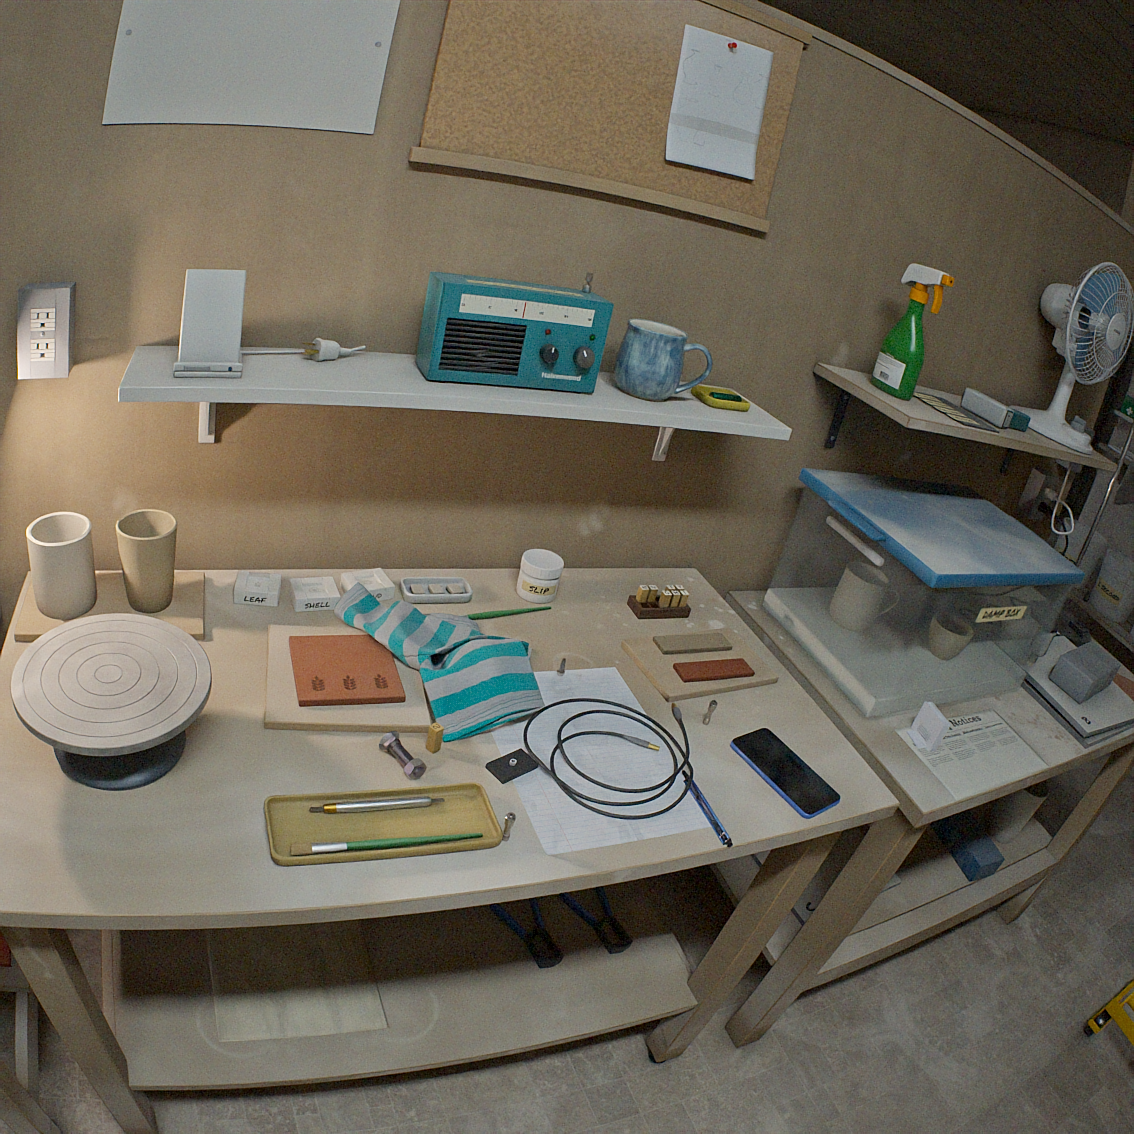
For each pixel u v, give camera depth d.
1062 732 1.231
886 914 1.426
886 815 0.932
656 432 1.228
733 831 0.848
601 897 1.361
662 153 0.973
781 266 1.135
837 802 0.906
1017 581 1.113
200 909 0.630
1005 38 2.034
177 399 0.804
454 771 0.859
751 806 0.889
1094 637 3.019
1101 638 2.980
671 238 1.060
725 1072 1.327
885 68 0.981
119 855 0.654
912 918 1.420
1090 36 1.585
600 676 1.064
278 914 0.654
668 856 0.802
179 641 0.805
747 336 1.185
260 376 0.865
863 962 1.347
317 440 1.062
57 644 0.750
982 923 1.733
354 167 0.880
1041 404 1.502
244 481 1.057
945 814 1.024
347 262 0.945
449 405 0.916
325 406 1.040
